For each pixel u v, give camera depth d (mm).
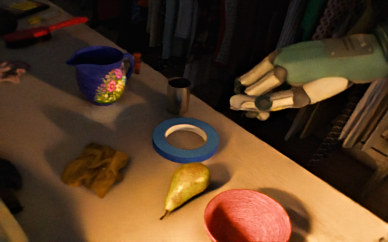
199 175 515
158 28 2087
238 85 342
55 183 538
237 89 346
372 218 545
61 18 1071
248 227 501
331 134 1411
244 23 1414
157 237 480
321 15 1227
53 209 499
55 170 560
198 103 761
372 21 1210
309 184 594
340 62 293
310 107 1497
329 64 294
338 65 293
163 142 619
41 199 511
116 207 514
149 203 527
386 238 516
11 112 669
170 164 600
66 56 874
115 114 698
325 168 1783
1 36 932
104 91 666
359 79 300
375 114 1325
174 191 515
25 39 881
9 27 903
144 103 740
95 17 2550
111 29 2920
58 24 944
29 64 824
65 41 943
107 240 468
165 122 667
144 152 617
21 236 395
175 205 510
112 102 710
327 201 566
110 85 662
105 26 2941
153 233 485
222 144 657
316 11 1173
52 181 541
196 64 1978
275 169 616
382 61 291
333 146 1508
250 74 335
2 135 614
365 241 508
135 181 560
